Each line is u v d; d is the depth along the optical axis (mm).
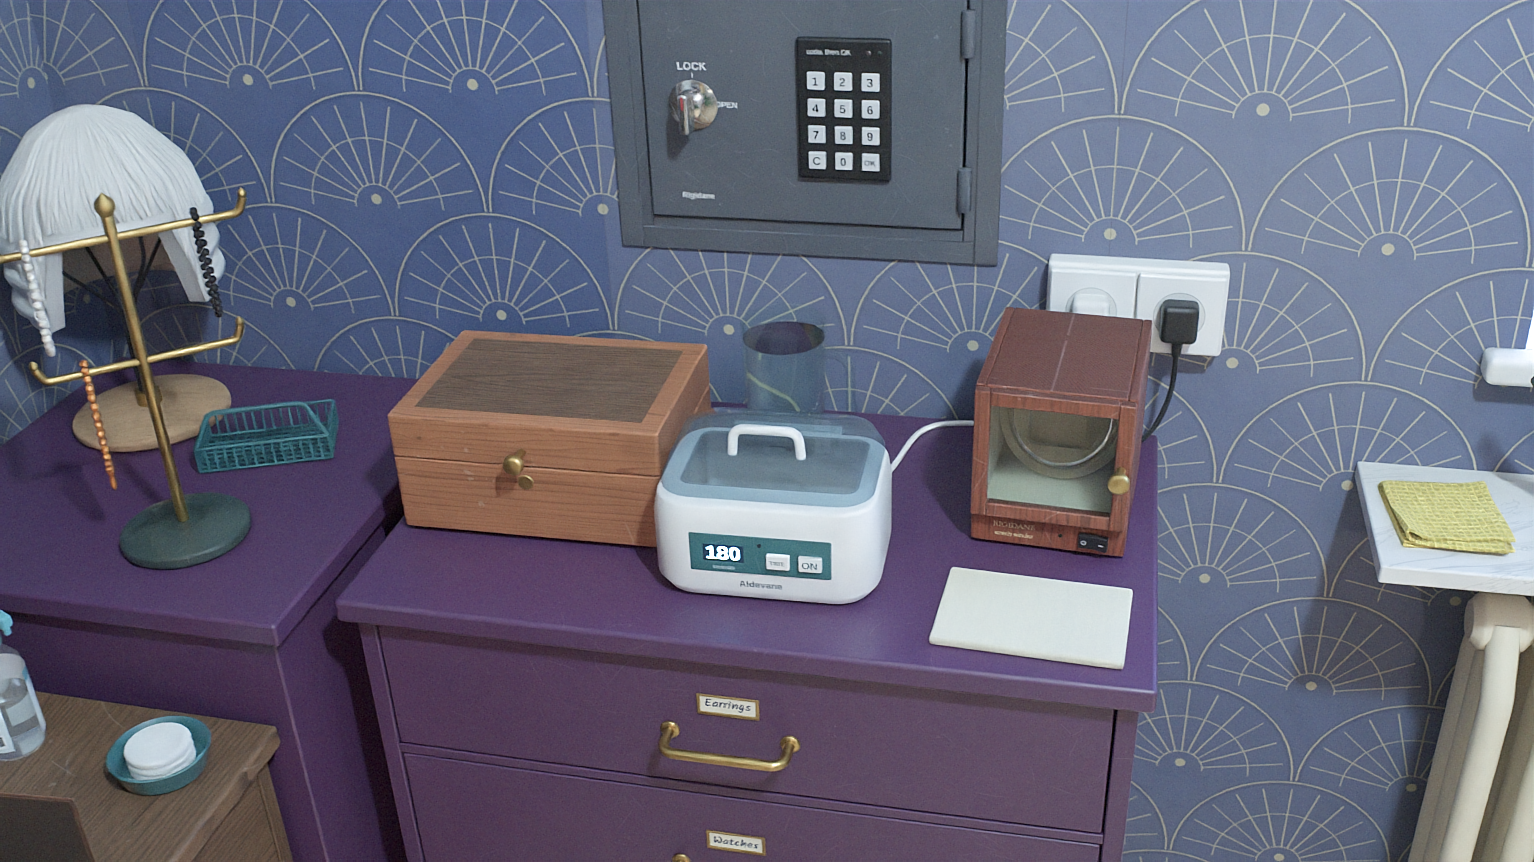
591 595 1333
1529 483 1489
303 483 1526
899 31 1429
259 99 1629
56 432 1644
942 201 1501
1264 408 1538
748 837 1379
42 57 1665
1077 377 1311
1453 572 1360
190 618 1326
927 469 1507
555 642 1302
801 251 1566
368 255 1693
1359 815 1755
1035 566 1348
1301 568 1616
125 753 1286
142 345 1341
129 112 1533
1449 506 1435
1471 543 1383
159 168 1502
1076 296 1479
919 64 1440
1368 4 1329
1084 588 1302
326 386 1720
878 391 1630
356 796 1511
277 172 1668
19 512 1493
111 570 1394
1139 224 1475
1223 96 1398
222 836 1302
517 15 1517
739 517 1272
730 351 1647
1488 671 1439
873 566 1289
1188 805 1804
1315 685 1683
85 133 1469
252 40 1596
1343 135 1389
